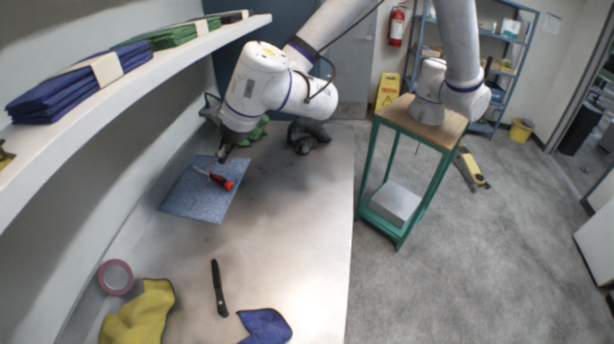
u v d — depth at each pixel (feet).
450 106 2.790
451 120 3.404
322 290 1.586
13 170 0.373
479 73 2.175
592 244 3.391
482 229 4.995
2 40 0.561
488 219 5.199
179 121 2.485
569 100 5.661
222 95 3.334
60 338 0.904
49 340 0.841
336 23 1.783
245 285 1.621
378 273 4.475
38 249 0.915
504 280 3.888
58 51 0.939
